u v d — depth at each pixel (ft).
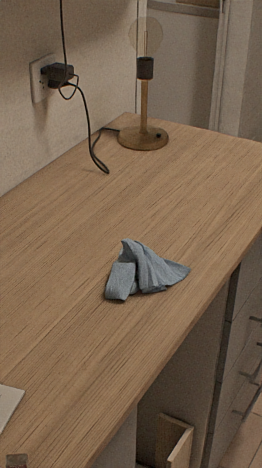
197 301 3.359
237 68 7.885
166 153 4.759
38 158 4.490
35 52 4.041
